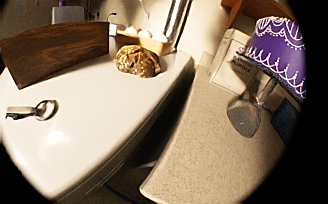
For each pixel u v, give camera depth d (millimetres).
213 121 160
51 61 107
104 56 216
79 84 115
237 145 98
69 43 129
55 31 95
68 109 76
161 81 164
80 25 133
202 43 471
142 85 144
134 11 649
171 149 109
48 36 88
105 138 65
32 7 480
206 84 305
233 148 95
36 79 86
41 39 78
